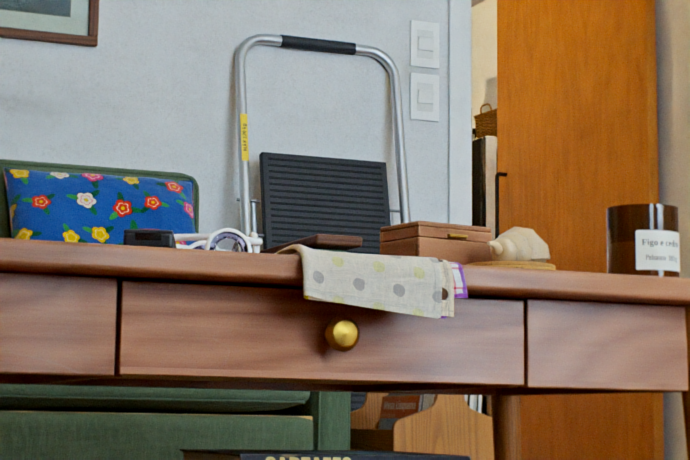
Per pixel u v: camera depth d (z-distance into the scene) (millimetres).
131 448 2554
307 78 3795
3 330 1345
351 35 3856
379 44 3881
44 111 3537
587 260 5231
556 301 1555
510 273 1483
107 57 3610
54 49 3565
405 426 2802
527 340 1538
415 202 3859
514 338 1530
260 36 3732
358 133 3826
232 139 3699
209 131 3680
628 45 5084
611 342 1573
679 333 1605
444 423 2826
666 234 1629
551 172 5499
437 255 1820
